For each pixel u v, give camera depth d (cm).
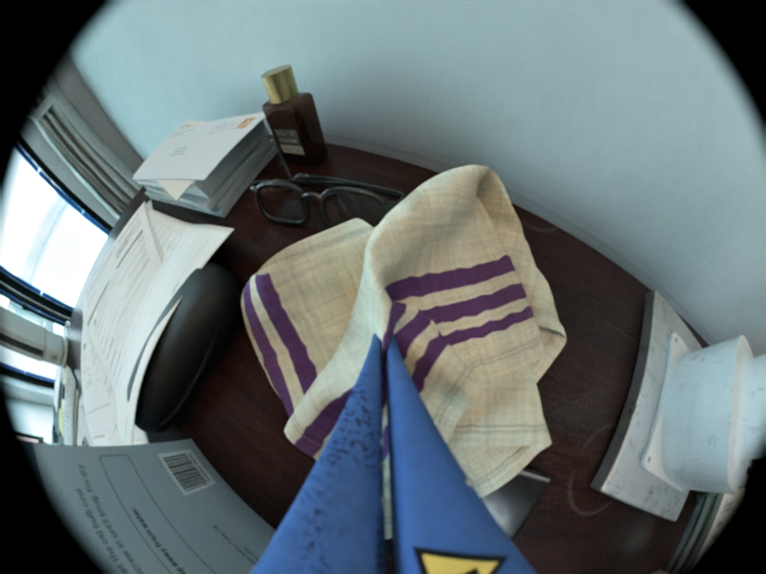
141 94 25.1
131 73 17.3
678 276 13.3
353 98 18.9
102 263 18.8
